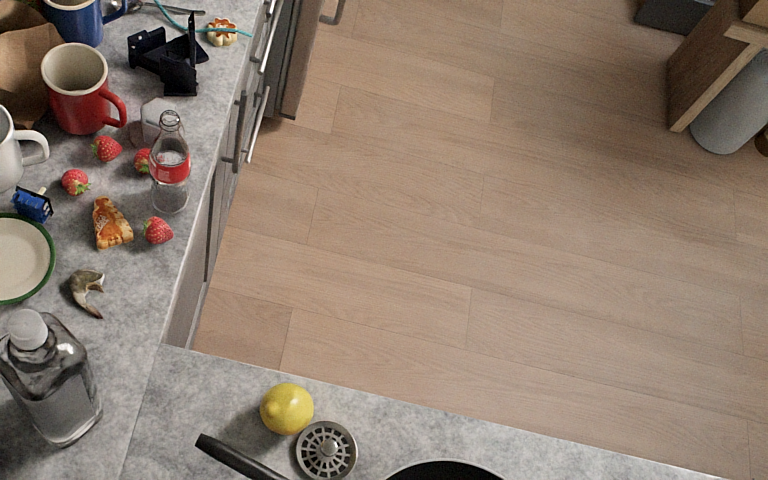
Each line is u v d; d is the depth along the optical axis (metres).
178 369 0.935
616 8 2.650
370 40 2.411
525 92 2.428
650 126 2.456
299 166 2.179
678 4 2.540
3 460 0.860
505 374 2.020
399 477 0.892
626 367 2.087
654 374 2.093
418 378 1.976
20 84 1.008
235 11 1.177
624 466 0.978
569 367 2.059
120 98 1.079
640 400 2.054
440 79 2.393
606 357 2.090
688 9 2.550
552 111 2.414
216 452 0.823
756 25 2.051
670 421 2.043
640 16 2.610
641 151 2.407
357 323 2.011
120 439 0.890
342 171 2.195
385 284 2.071
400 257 2.112
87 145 1.040
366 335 2.001
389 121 2.295
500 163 2.298
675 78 2.497
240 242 2.051
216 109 1.098
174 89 1.090
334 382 1.935
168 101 1.038
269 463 0.907
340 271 2.064
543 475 0.956
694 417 2.059
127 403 0.908
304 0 1.783
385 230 2.139
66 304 0.945
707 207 2.359
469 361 2.019
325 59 2.351
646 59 2.574
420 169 2.242
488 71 2.439
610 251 2.234
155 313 0.959
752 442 2.057
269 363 1.927
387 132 2.277
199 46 1.128
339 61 2.357
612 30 2.604
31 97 1.043
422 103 2.343
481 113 2.365
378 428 0.946
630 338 2.126
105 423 0.895
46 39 1.005
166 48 1.094
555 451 0.971
